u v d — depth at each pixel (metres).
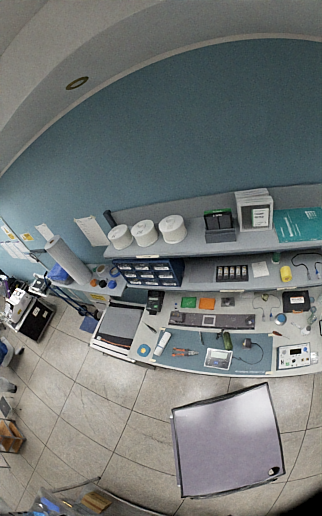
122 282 1.420
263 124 0.503
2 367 2.478
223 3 0.102
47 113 0.610
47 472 0.691
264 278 0.803
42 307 2.942
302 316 0.822
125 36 0.237
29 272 3.053
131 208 1.043
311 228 0.517
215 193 0.822
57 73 0.299
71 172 1.018
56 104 0.561
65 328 2.807
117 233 0.970
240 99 0.473
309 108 0.348
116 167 0.904
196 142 0.678
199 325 1.180
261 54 0.295
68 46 0.216
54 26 0.170
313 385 0.759
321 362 0.521
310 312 0.800
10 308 2.534
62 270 1.641
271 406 0.466
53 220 1.460
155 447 0.995
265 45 0.257
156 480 0.617
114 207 1.121
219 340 1.038
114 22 0.166
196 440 0.496
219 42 0.325
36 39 0.194
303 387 0.821
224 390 1.276
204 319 1.198
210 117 0.577
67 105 0.671
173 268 0.928
